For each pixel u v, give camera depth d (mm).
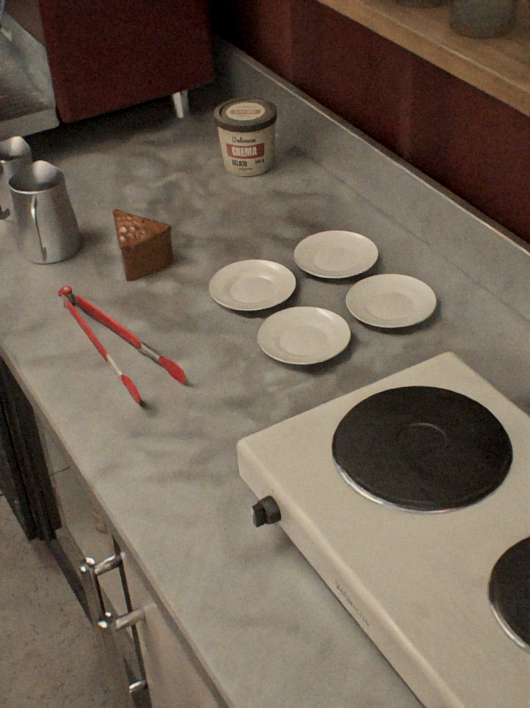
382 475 1113
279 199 1726
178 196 1750
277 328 1439
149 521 1190
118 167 1839
